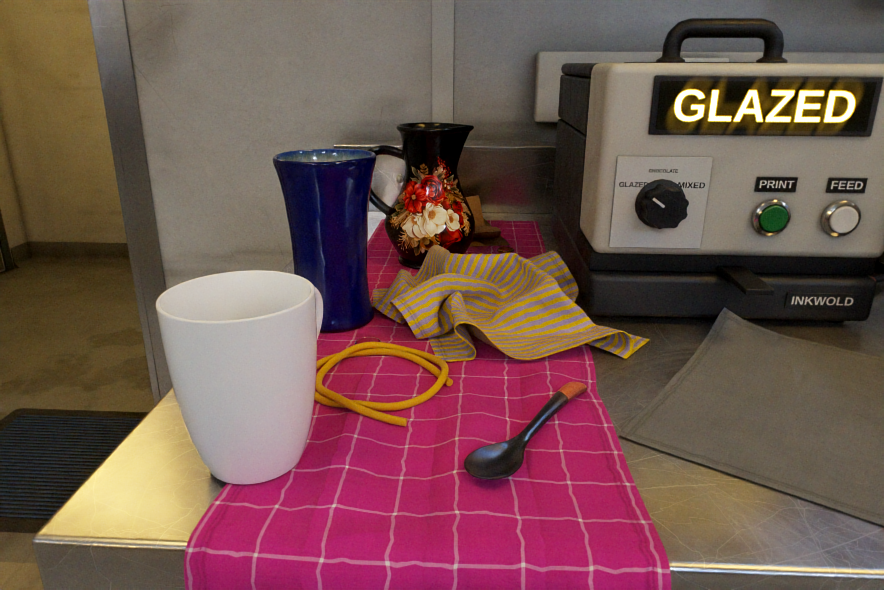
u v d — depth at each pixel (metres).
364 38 0.973
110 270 3.670
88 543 0.308
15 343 2.715
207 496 0.339
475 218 0.878
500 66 0.975
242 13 0.971
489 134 1.010
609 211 0.530
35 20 3.394
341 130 1.021
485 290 0.578
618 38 0.953
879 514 0.323
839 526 0.317
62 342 2.726
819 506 0.332
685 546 0.304
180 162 1.053
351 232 0.520
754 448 0.380
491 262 0.590
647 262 0.555
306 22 0.970
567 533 0.310
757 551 0.301
